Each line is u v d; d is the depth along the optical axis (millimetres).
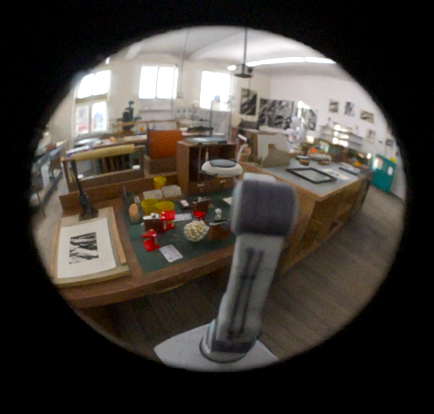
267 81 7003
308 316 1041
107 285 509
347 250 1759
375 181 4187
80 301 417
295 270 1531
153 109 5261
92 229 739
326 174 1421
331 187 1166
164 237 803
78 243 632
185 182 1178
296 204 224
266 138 1400
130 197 947
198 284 1364
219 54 4598
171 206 869
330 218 1603
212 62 5309
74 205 945
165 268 635
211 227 741
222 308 287
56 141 3802
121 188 1103
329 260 1635
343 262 1580
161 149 1524
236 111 7027
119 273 549
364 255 1639
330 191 1092
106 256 601
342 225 2156
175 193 1135
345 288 1244
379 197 3518
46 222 1742
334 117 5235
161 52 4060
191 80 5394
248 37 2564
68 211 894
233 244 796
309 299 1203
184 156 1106
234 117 7125
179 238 806
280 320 1043
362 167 2031
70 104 3502
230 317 255
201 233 780
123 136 2972
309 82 5452
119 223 862
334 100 4927
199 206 960
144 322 959
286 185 240
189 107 5916
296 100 6343
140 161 1164
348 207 1928
